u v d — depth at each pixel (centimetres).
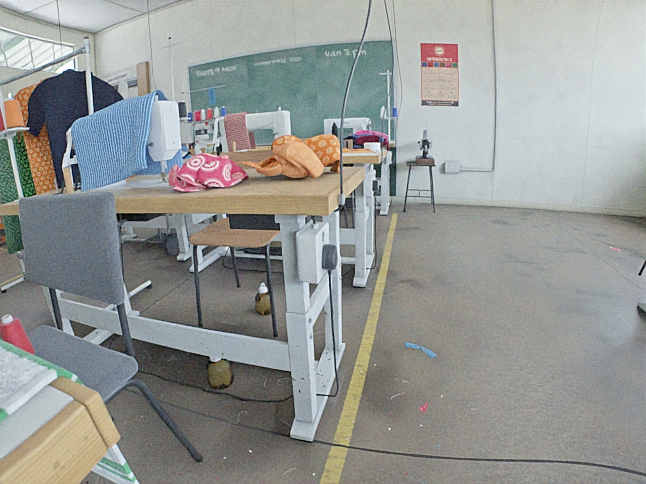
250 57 398.9
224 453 90.8
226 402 112.1
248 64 402.8
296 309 84.5
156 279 217.7
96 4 347.7
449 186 389.7
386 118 359.8
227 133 203.9
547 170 347.8
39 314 169.8
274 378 124.4
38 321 162.0
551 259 217.2
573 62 296.9
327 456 89.6
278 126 197.1
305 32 372.7
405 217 341.7
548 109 324.5
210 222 280.2
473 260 224.8
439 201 397.9
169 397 113.5
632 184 317.0
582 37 285.1
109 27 433.3
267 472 84.6
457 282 194.0
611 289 165.9
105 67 461.2
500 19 306.1
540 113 329.2
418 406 106.0
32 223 67.4
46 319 164.6
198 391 117.3
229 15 387.1
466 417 98.3
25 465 11.4
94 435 15.3
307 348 87.2
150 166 115.6
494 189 374.9
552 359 118.2
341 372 126.2
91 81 151.0
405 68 358.0
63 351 65.5
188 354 139.3
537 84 319.1
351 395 113.9
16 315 167.5
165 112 96.5
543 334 135.4
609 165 320.0
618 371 103.7
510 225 302.2
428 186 396.9
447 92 354.1
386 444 92.2
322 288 108.8
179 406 109.4
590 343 123.0
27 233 69.0
